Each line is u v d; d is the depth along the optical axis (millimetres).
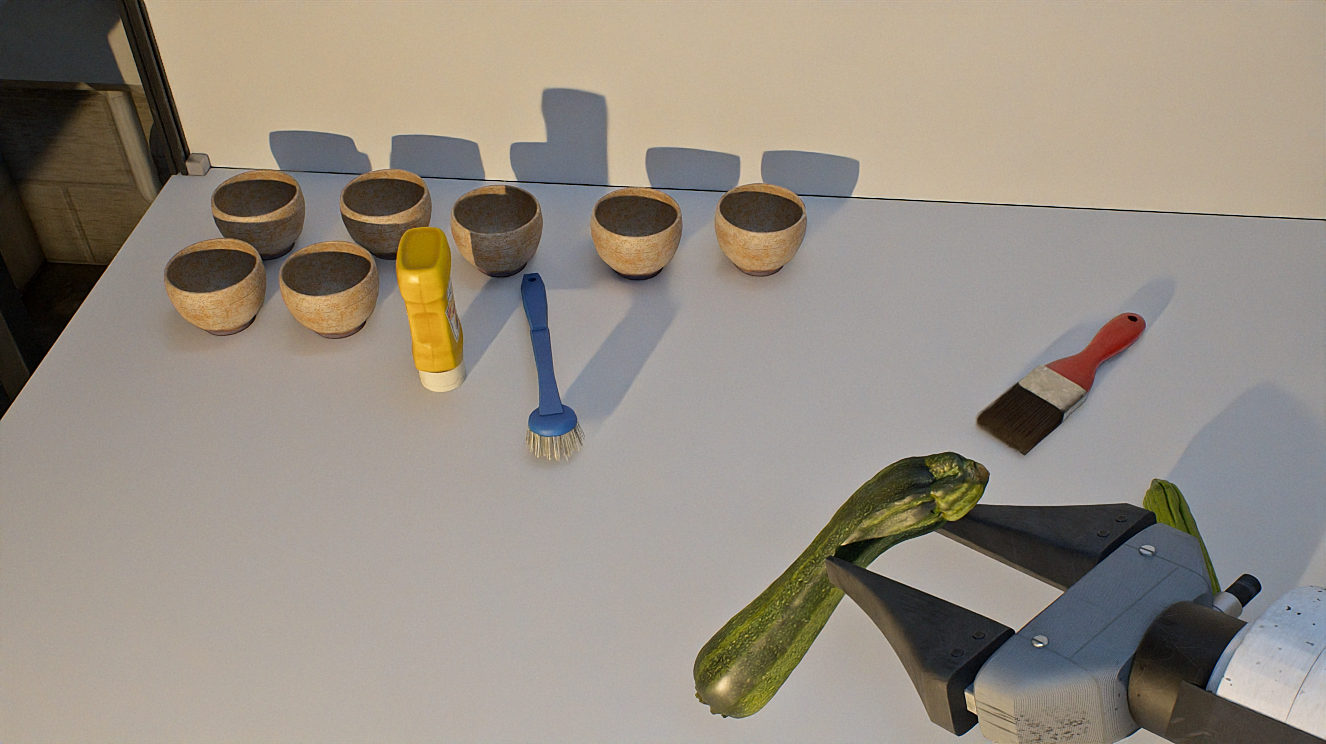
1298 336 1180
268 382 1156
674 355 1174
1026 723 442
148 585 984
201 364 1176
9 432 1113
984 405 1118
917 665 468
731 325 1205
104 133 2436
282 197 1315
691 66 1276
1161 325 1195
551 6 1249
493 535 1016
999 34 1218
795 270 1266
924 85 1262
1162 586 463
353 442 1097
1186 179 1301
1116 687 437
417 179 1287
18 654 938
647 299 1236
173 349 1192
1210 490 1040
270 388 1150
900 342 1183
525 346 1187
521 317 1219
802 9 1223
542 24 1263
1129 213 1329
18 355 1536
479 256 1227
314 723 891
